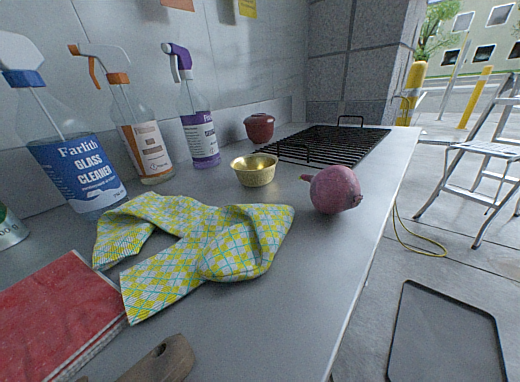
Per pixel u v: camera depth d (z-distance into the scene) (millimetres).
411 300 1008
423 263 1197
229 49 609
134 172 474
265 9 675
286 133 763
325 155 471
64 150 268
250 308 176
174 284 196
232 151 613
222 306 180
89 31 367
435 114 4932
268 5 681
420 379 749
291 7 773
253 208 248
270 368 138
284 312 171
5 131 324
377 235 242
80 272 221
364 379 766
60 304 190
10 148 328
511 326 876
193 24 506
